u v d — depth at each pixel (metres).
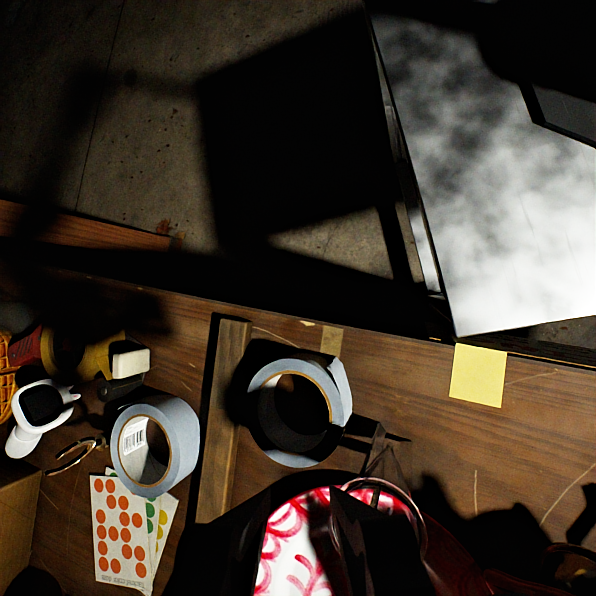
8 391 0.527
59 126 1.752
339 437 0.320
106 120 1.631
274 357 0.400
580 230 0.312
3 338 0.547
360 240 1.131
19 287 0.575
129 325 0.480
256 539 0.154
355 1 1.258
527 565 0.292
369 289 1.099
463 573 0.291
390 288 1.078
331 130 1.219
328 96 1.242
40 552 0.483
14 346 0.510
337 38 1.262
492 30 0.363
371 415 0.355
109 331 0.451
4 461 0.507
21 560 0.477
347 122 1.202
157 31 1.598
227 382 0.395
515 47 0.353
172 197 1.422
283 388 0.392
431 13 0.389
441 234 0.354
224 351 0.402
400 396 0.348
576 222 0.314
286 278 1.201
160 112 1.514
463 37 0.373
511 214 0.334
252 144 1.324
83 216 1.593
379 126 1.161
